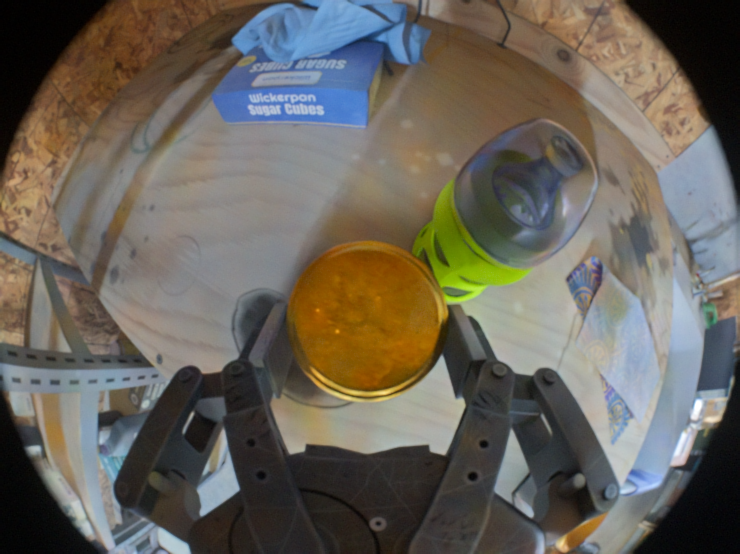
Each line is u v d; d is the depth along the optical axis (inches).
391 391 3.79
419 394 7.42
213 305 7.80
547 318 7.99
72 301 16.20
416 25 7.97
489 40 12.43
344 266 4.13
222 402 2.77
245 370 2.93
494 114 10.03
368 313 3.99
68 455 4.60
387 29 7.97
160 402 2.25
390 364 3.83
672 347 15.58
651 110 7.15
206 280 7.96
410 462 2.00
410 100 9.91
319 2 7.65
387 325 3.96
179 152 9.17
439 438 7.11
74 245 8.09
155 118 9.89
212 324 7.66
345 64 7.72
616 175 9.98
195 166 8.97
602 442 6.76
